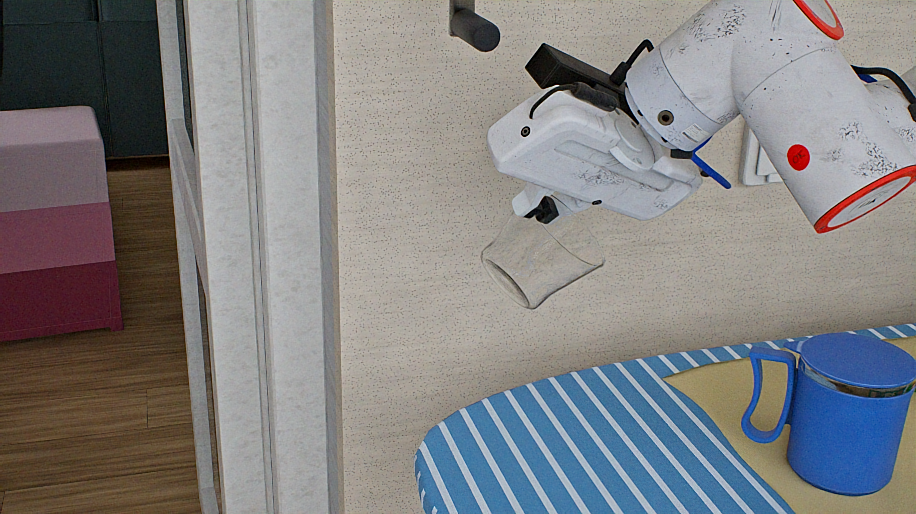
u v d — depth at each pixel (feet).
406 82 3.153
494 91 3.241
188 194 4.788
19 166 8.898
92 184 9.178
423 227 3.349
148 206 12.918
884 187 2.259
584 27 3.243
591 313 3.649
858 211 2.367
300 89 3.406
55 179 9.047
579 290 3.600
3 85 13.272
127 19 13.438
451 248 3.405
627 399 3.076
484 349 3.584
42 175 8.995
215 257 3.916
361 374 3.490
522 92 3.268
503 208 3.402
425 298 3.448
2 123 9.451
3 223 9.023
